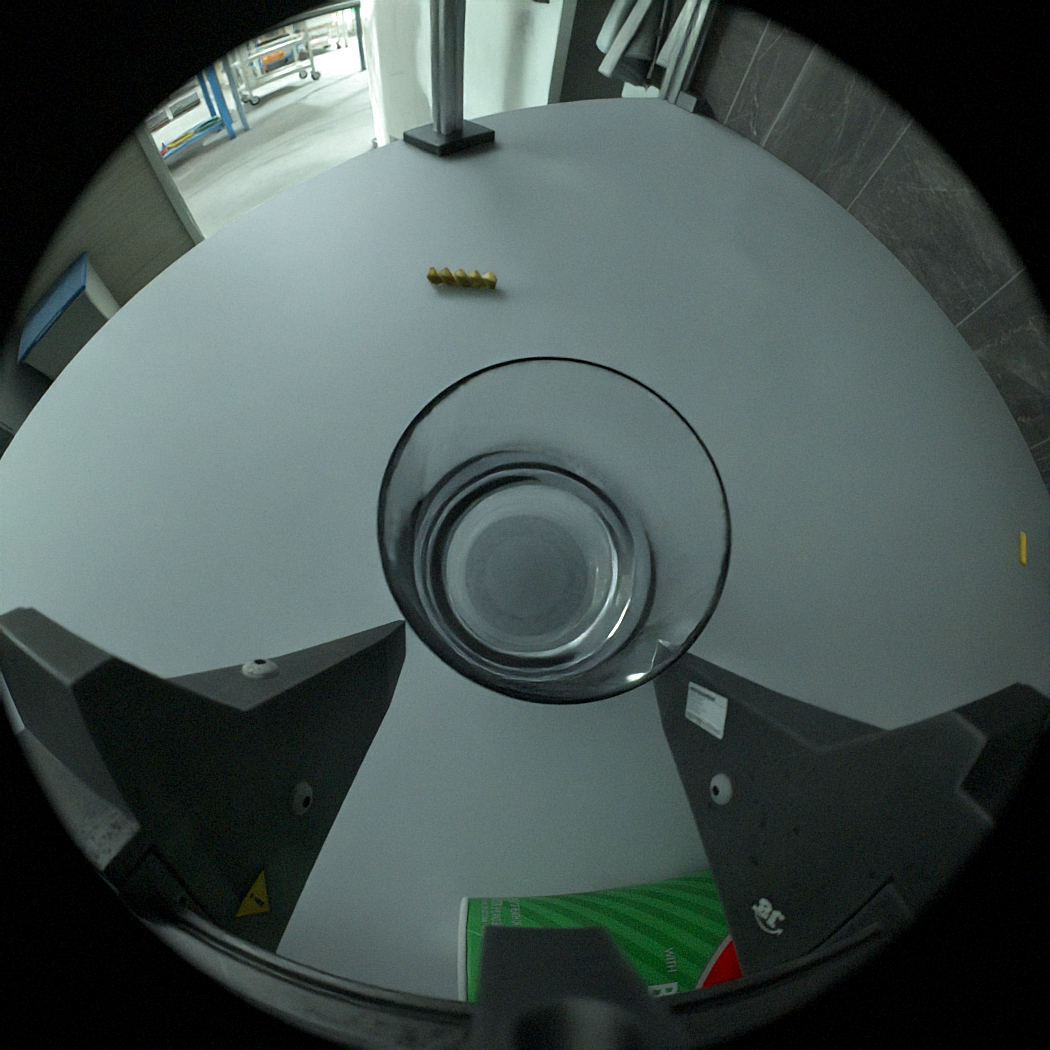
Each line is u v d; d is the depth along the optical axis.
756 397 0.200
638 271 0.217
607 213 0.234
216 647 0.140
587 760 0.145
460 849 0.130
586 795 0.141
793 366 0.212
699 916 0.088
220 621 0.143
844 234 0.291
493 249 0.211
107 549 0.142
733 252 0.239
